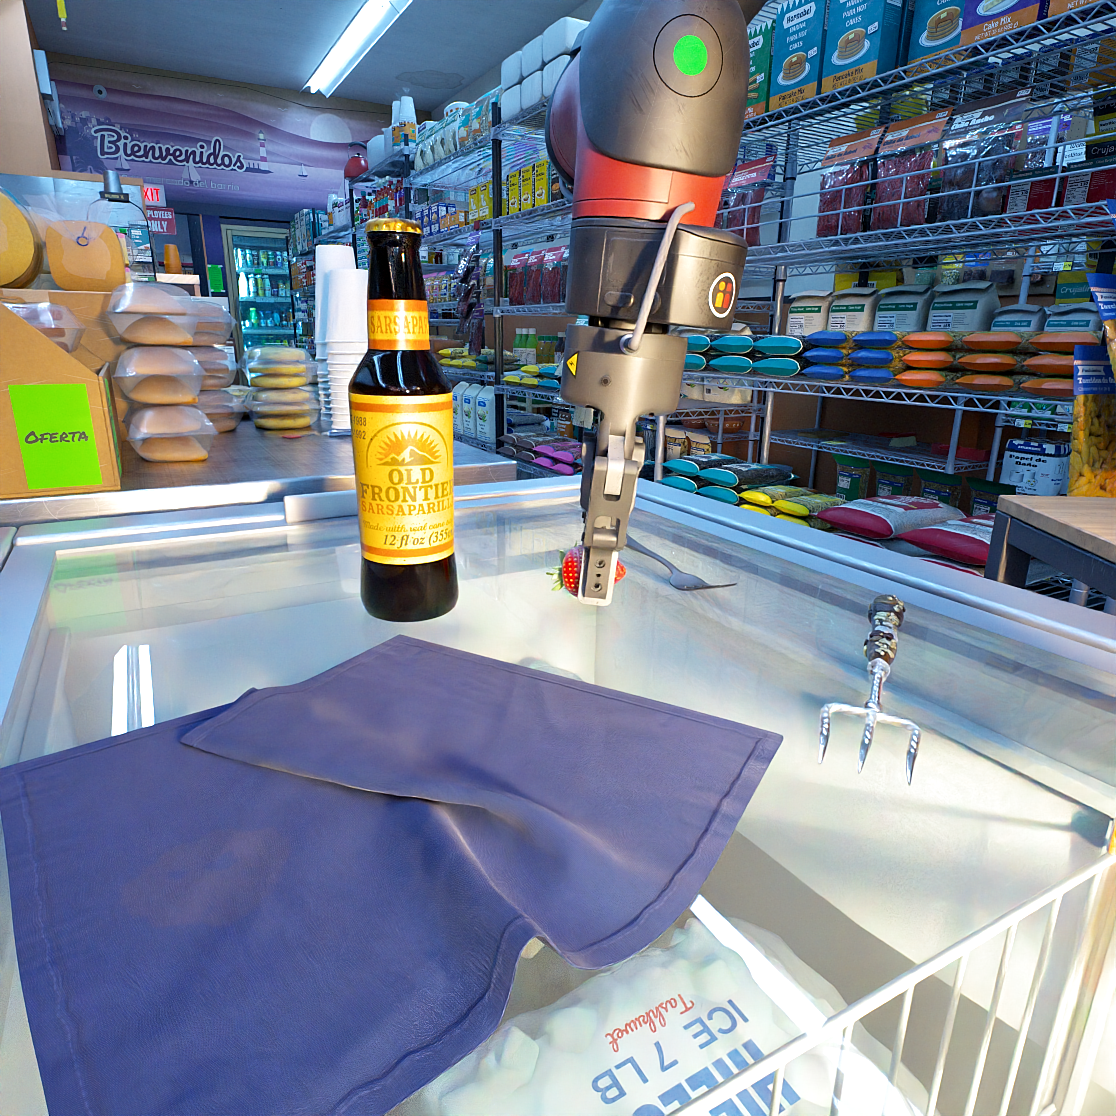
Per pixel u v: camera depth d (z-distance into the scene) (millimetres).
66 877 242
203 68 7216
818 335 1629
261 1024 191
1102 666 404
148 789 288
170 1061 181
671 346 433
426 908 226
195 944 216
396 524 438
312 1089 175
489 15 5933
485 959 200
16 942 216
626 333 422
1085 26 1126
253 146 7784
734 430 4572
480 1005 195
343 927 223
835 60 1525
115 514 734
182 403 884
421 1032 190
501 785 293
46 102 6150
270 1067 180
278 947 215
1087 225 1387
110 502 729
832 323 2020
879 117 1937
